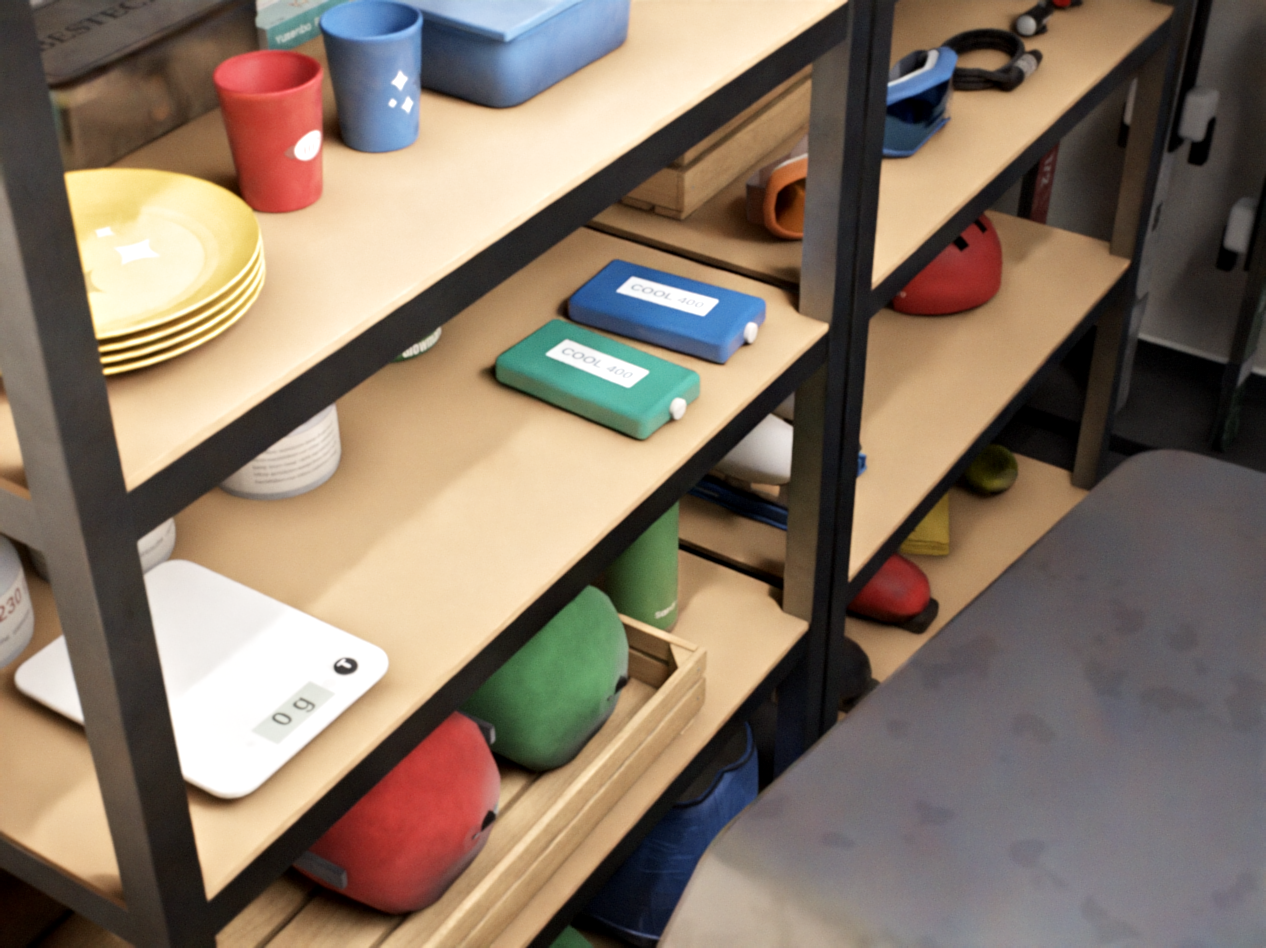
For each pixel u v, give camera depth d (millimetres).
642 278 1763
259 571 1456
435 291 1194
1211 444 3076
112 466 988
